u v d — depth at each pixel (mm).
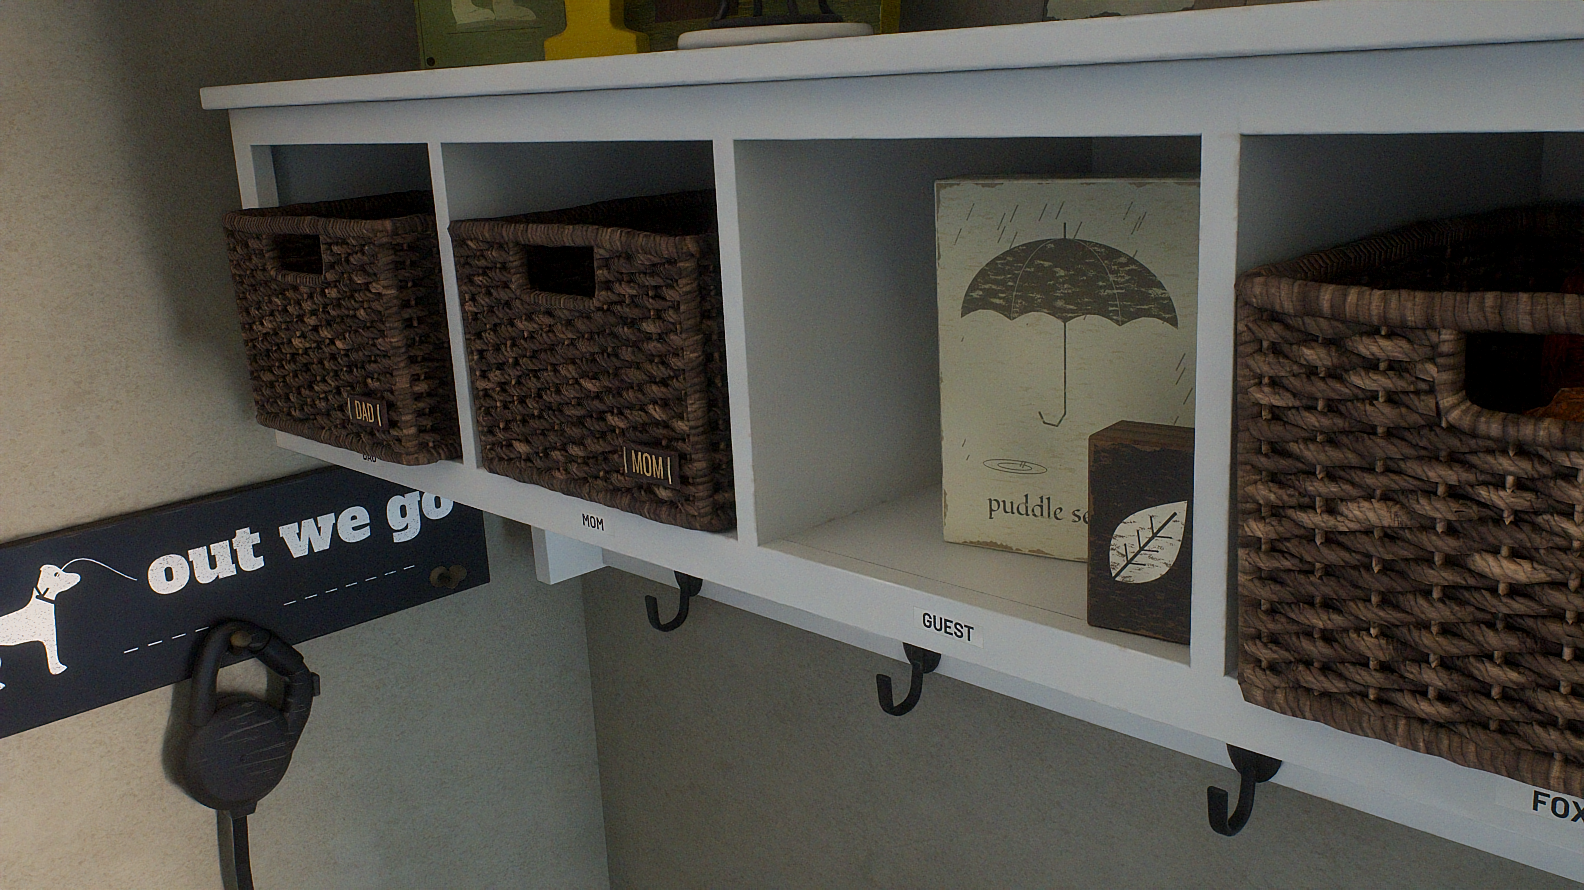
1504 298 480
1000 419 778
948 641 736
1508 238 732
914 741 1281
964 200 758
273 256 1112
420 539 1437
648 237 818
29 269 1164
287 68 1289
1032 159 957
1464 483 506
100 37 1176
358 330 1049
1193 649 631
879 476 895
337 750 1426
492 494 1026
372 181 1277
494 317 963
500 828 1583
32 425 1183
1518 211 736
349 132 1060
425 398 1033
